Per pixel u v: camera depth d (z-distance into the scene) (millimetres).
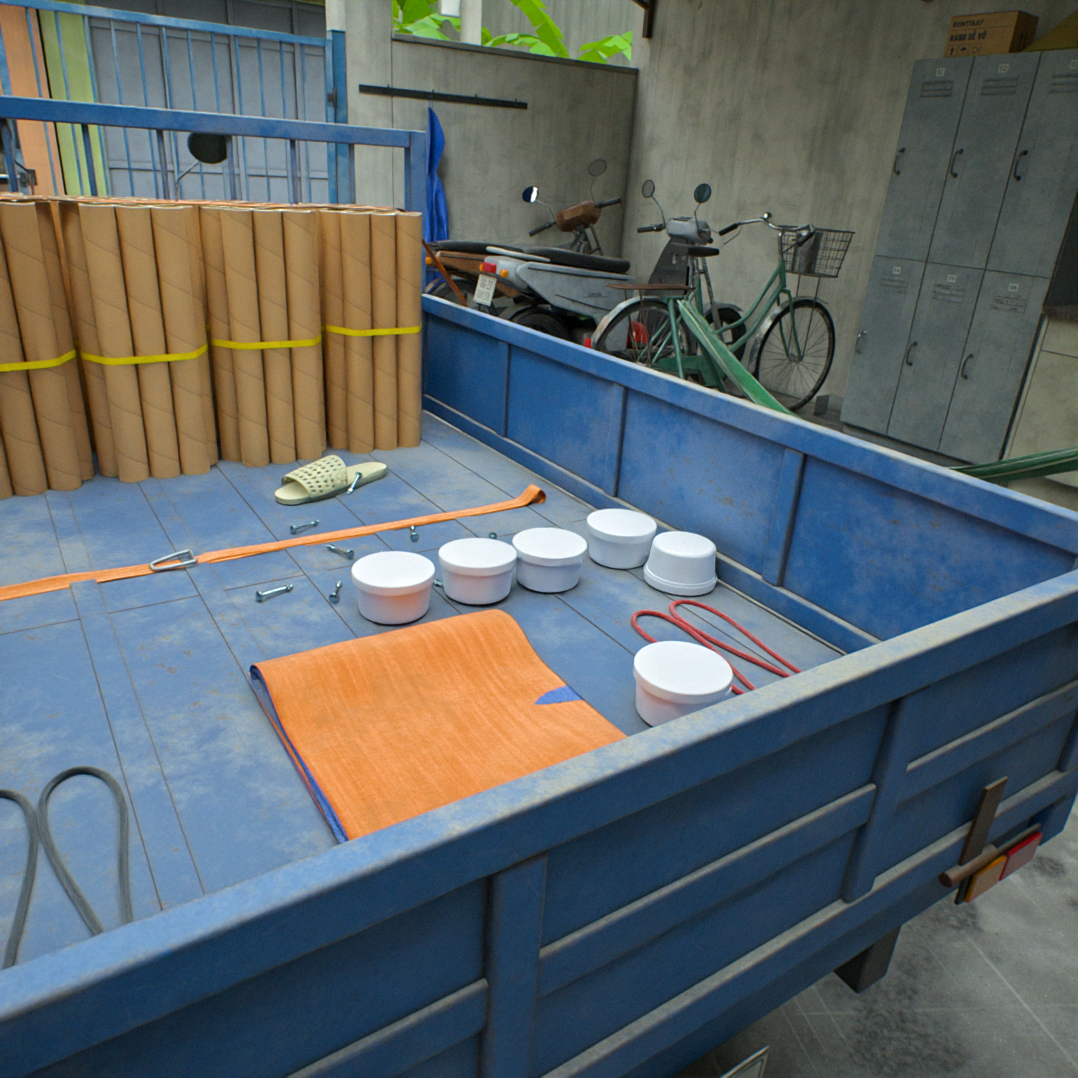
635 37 6005
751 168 5337
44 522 1459
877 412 4361
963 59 3694
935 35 4224
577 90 5851
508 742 956
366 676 1022
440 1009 479
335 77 4978
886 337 4243
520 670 1093
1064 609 744
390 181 5387
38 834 805
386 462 1850
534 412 1816
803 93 4923
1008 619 688
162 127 1741
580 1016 574
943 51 4205
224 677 1063
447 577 1266
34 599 1214
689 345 4322
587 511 1658
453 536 1508
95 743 932
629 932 557
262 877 394
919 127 3913
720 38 5366
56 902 735
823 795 648
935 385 4066
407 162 2055
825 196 4918
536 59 5601
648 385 1468
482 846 439
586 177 6142
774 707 548
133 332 1571
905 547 1106
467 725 981
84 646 1109
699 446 1402
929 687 659
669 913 576
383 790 866
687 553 1324
